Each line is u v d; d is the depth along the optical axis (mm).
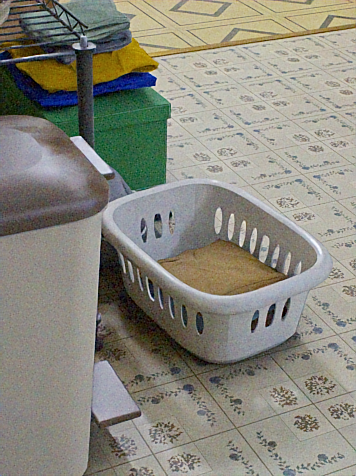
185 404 1230
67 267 929
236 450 1159
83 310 971
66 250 918
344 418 1214
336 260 1543
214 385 1264
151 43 2431
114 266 1513
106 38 1670
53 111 1629
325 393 1255
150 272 1269
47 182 900
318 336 1363
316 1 2772
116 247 1336
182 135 1950
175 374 1283
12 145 959
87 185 909
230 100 2115
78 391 1027
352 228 1634
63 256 920
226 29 2539
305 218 1660
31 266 910
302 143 1928
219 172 1808
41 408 1013
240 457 1149
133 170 1710
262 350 1320
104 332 1361
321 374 1289
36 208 879
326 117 2044
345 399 1246
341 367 1303
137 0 2747
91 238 932
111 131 1651
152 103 1669
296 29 2549
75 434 1059
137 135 1678
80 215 897
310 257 1332
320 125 2007
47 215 881
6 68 1800
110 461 1139
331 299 1445
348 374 1291
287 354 1326
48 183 899
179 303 1270
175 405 1228
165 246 1501
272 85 2198
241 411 1221
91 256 944
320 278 1269
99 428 1119
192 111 2058
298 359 1316
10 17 1981
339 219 1660
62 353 985
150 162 1718
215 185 1482
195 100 2111
